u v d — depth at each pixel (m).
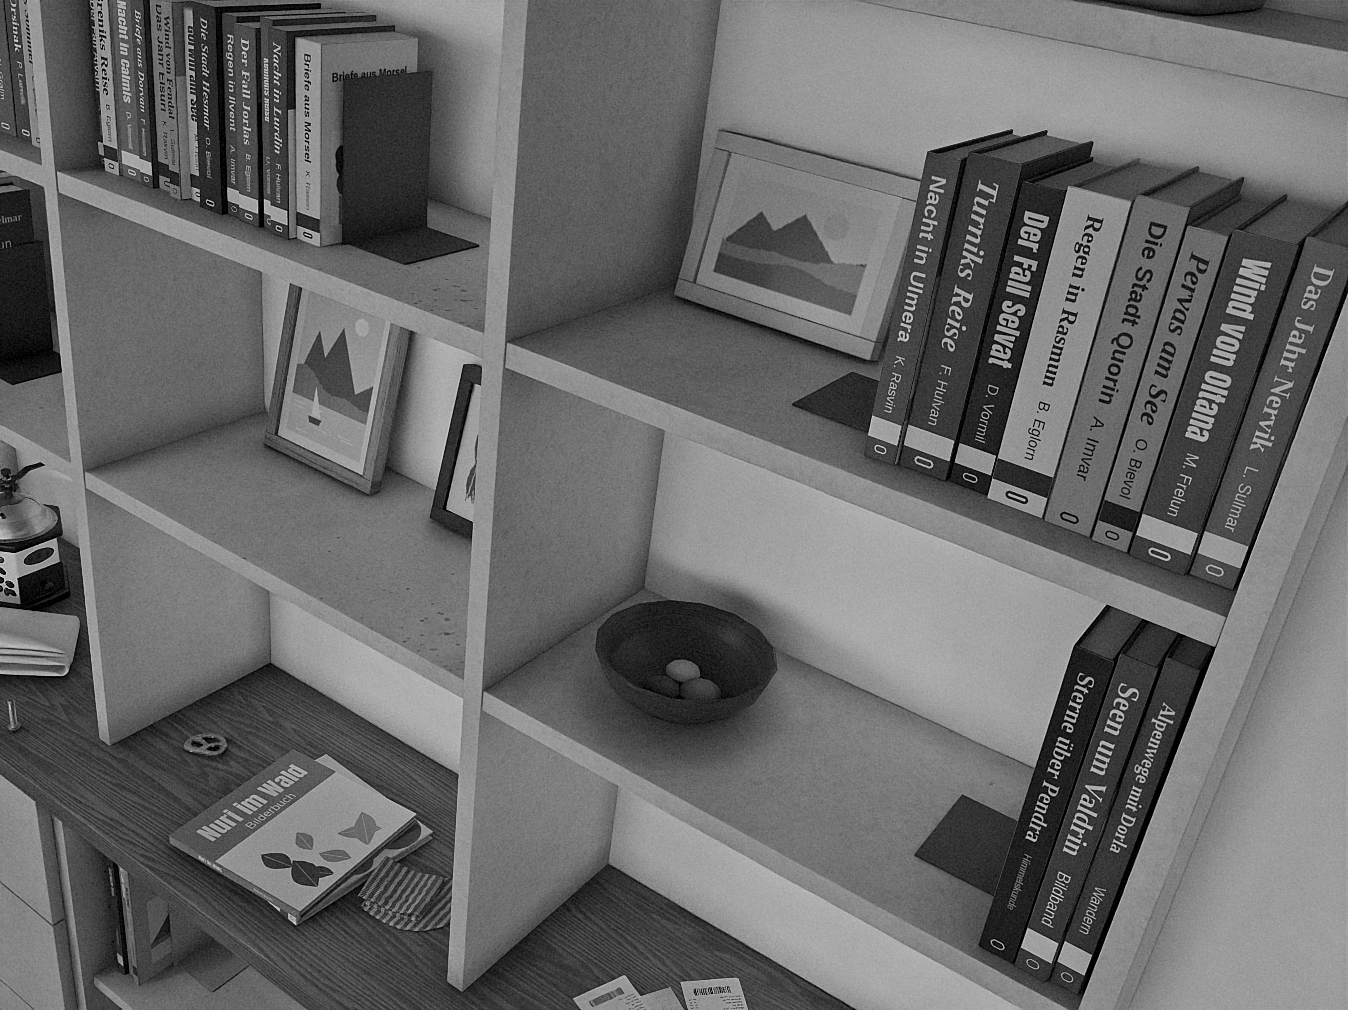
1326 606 0.991
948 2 0.750
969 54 1.010
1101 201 0.775
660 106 1.094
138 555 1.569
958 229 0.832
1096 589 0.816
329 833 1.515
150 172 1.283
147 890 1.687
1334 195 0.898
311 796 1.567
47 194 1.324
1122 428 0.811
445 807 1.615
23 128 1.388
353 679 1.738
